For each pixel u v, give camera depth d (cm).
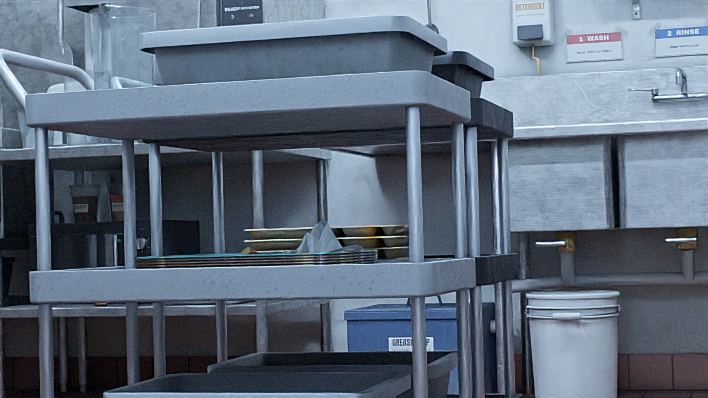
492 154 452.5
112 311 469.1
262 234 310.9
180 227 513.4
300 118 258.6
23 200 520.6
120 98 253.8
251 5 464.1
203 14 464.5
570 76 502.8
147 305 475.7
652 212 442.6
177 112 250.7
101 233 499.0
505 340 324.6
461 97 268.9
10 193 511.7
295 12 493.3
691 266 471.4
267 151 466.7
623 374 500.7
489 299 514.8
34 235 506.2
